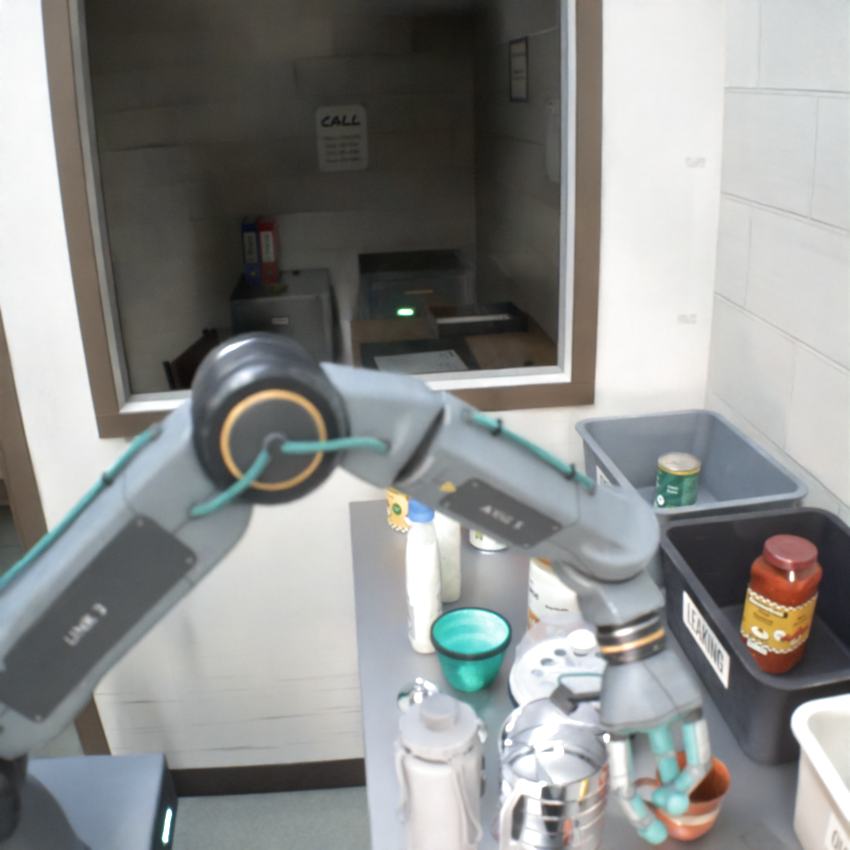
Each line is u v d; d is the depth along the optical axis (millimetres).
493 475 610
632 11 1422
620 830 850
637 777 923
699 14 1434
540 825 779
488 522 651
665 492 1441
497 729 1012
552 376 1716
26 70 1339
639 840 835
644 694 665
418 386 602
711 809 798
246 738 1949
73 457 1628
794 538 1064
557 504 640
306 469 553
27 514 1650
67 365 1555
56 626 552
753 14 1336
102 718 1884
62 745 2159
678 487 1423
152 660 1833
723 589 1209
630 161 1530
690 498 1435
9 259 1464
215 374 548
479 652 1132
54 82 1344
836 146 1151
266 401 527
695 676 1085
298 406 535
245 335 594
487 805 896
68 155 1397
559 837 782
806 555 1023
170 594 571
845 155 1131
